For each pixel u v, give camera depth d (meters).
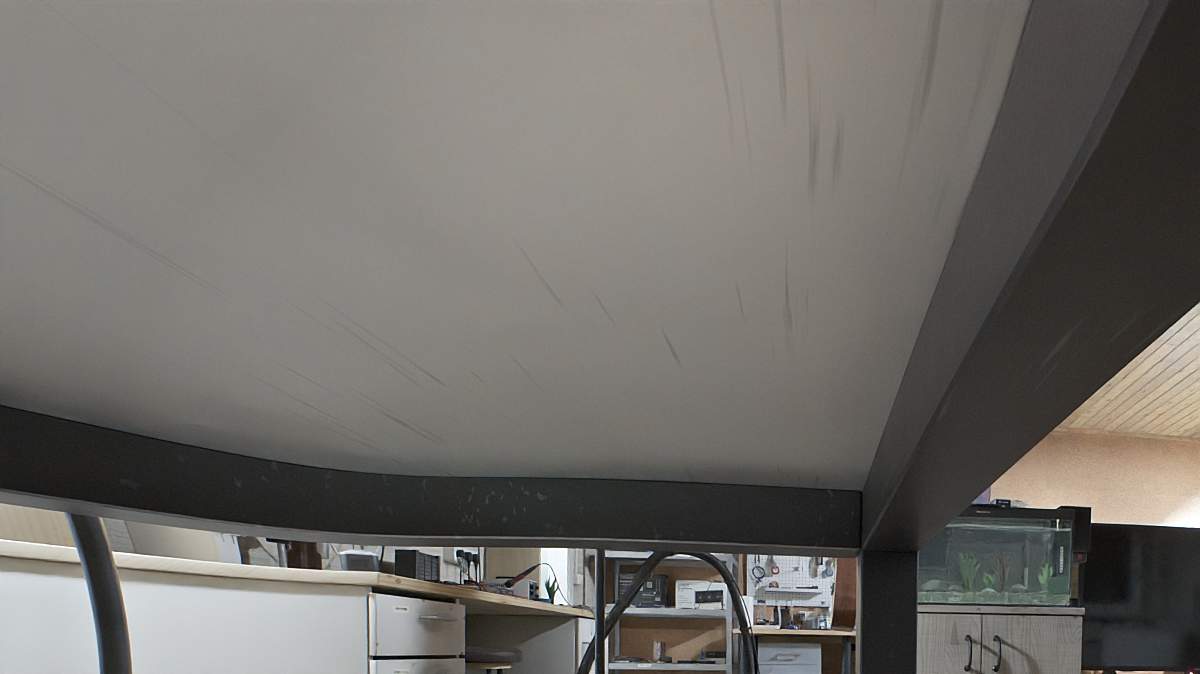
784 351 0.272
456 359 0.275
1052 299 0.144
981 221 0.160
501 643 2.607
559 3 0.138
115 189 0.226
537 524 0.474
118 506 0.446
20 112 0.212
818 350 0.271
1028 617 2.007
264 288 0.249
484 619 2.596
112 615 0.545
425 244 0.204
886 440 0.352
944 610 1.971
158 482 0.447
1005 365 0.180
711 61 0.140
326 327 0.263
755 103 0.146
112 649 0.545
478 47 0.149
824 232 0.190
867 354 0.274
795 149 0.157
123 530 1.621
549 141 0.162
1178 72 0.092
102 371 0.359
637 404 0.332
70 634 1.327
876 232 0.190
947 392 0.202
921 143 0.155
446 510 0.465
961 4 0.130
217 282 0.254
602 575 0.587
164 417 0.405
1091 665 2.228
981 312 0.161
